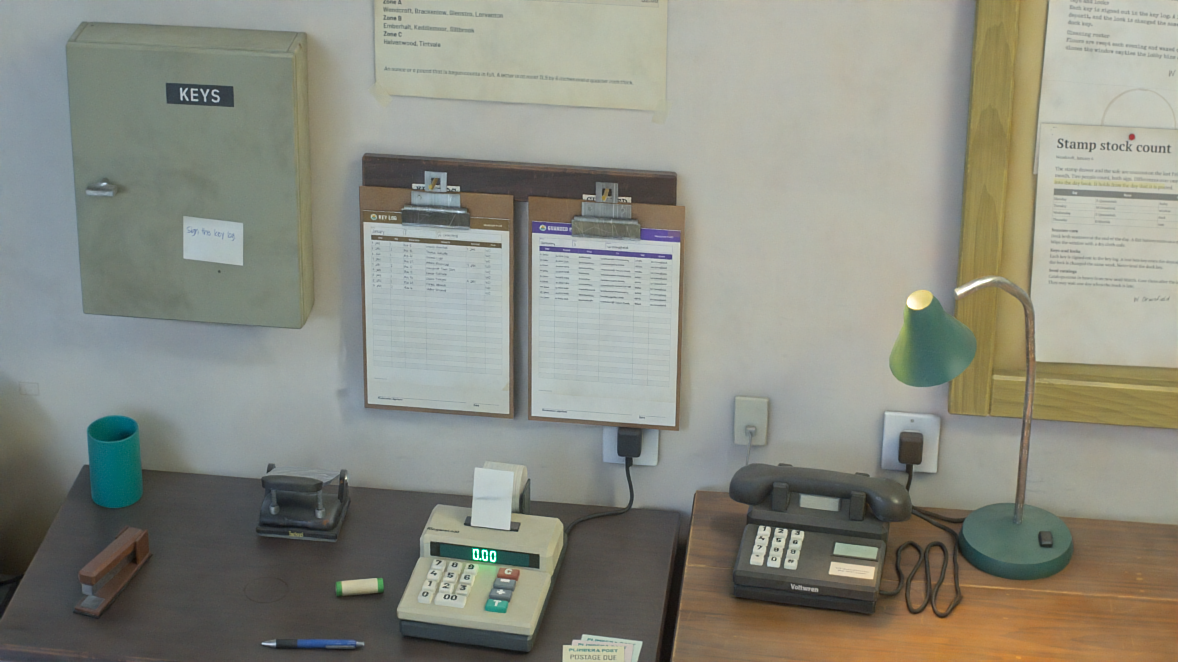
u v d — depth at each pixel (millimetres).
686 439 3816
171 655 3501
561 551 3690
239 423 3904
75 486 3884
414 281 3745
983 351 3655
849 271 3678
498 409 3809
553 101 3634
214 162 3642
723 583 3591
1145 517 3768
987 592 3573
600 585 3663
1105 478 3752
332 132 3698
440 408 3821
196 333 3854
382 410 3863
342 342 3828
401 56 3637
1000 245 3591
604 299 3717
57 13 3681
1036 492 3775
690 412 3798
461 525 3648
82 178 3679
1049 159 3550
